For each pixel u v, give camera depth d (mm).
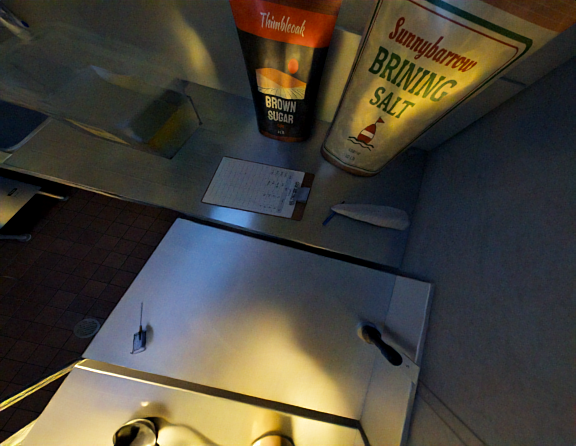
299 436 327
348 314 392
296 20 247
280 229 426
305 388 347
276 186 450
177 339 346
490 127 373
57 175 403
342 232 442
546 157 255
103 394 312
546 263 208
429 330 305
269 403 344
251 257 402
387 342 365
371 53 239
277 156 479
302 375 352
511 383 193
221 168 446
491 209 296
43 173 401
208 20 352
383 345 314
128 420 307
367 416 332
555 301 189
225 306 370
